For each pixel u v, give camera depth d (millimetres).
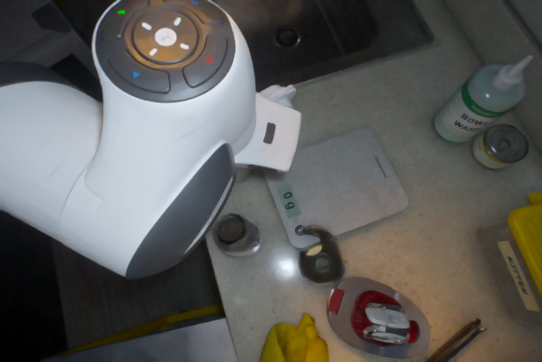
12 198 184
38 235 1484
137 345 605
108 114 161
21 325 1371
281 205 551
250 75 192
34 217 187
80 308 1390
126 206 174
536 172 573
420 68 644
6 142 178
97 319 1374
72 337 1356
